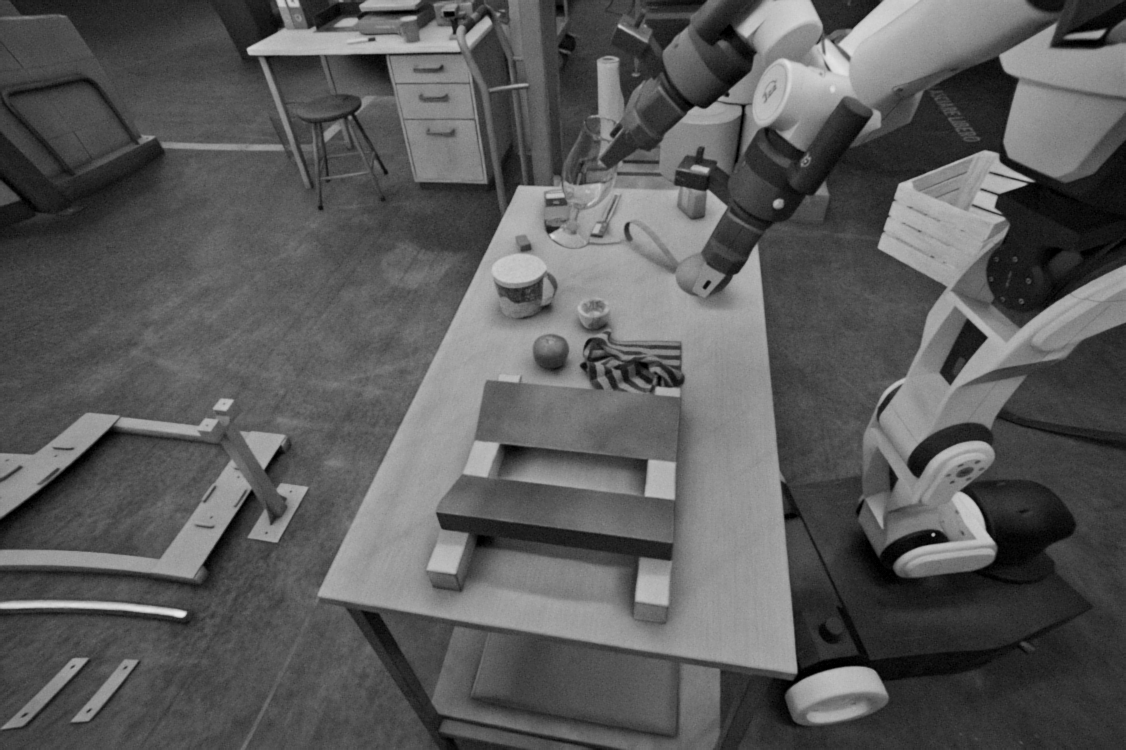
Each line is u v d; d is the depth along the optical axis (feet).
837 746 4.242
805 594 4.405
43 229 10.666
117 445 6.820
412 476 2.986
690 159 2.452
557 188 5.125
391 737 4.459
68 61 11.571
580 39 17.392
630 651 2.335
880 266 8.374
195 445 6.742
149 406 7.258
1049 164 2.415
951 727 4.324
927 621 4.276
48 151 11.320
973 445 3.297
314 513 5.974
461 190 10.851
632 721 3.754
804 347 7.269
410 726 4.507
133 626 5.244
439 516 2.510
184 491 6.275
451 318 8.143
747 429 3.066
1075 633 4.780
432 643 4.959
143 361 7.898
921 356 3.385
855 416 6.430
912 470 3.540
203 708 4.712
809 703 3.970
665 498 2.620
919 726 4.321
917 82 1.669
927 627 4.247
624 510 2.504
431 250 9.446
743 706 2.636
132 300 8.971
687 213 4.624
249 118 14.410
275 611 5.244
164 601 5.383
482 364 3.558
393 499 2.893
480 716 3.864
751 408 3.168
